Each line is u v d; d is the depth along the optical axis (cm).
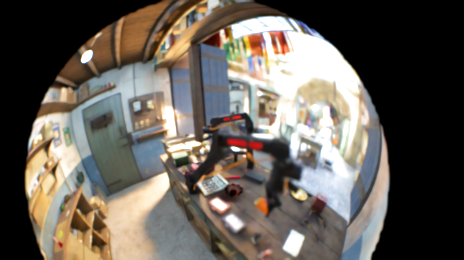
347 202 120.3
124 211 168.4
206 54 89.8
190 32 48.3
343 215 103.3
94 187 156.6
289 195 64.9
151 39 52.8
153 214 165.9
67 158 82.6
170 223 152.6
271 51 167.6
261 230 48.6
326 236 33.8
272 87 409.2
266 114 626.1
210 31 48.4
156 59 102.3
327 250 27.2
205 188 74.4
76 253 34.0
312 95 637.3
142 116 180.0
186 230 143.2
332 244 27.9
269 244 41.8
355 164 214.4
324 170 234.4
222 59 103.9
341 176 199.1
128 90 137.8
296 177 31.0
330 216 42.5
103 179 182.1
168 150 118.0
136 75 128.7
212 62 101.1
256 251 40.3
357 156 191.3
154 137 216.6
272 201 36.7
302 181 205.4
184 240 130.8
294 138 502.9
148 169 239.9
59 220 38.0
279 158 31.7
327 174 216.5
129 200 191.9
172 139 195.0
